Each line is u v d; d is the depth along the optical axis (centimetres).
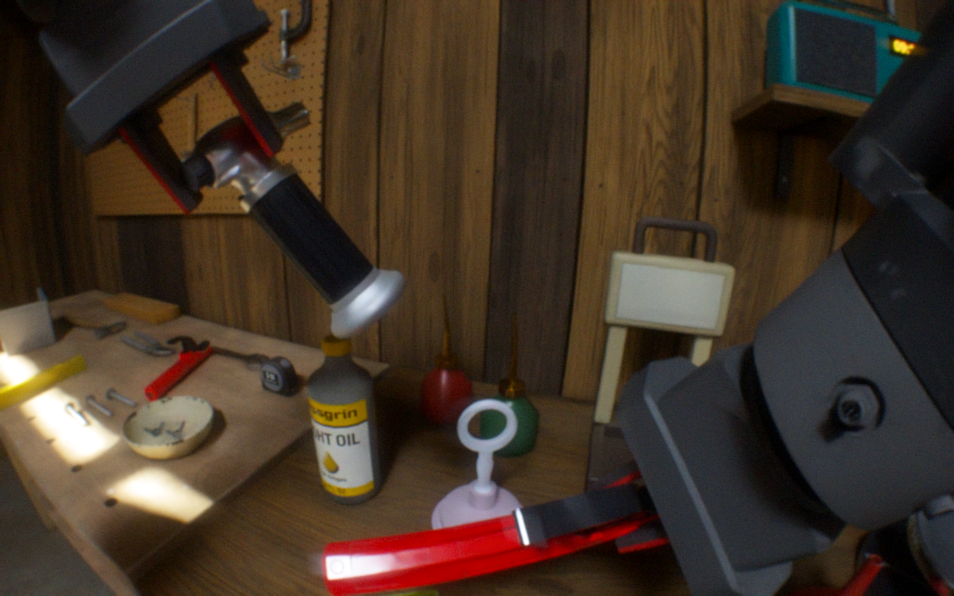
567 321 70.1
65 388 57.8
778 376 9.7
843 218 49.8
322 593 31.5
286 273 89.0
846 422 7.0
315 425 41.3
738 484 11.9
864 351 7.2
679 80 54.1
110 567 29.8
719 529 12.3
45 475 36.1
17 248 130.2
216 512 40.9
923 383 5.8
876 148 7.9
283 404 65.2
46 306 73.2
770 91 37.1
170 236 101.3
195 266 99.6
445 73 65.9
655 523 18.2
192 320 102.3
